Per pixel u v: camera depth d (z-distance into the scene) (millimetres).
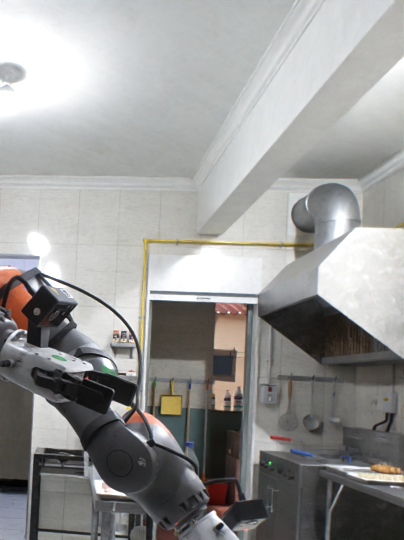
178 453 967
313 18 2548
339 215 4111
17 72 3268
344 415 4644
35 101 3618
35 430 4918
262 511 952
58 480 4883
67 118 3828
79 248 4927
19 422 6886
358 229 3560
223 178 4005
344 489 3736
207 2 2610
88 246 4919
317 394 4673
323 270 3575
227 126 3763
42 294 755
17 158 4563
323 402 4665
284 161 3222
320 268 3577
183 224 4835
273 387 4665
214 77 3231
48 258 4954
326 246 3876
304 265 4007
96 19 2774
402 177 4120
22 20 2812
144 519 5999
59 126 3953
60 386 705
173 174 4727
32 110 3741
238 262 4746
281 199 4753
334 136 3883
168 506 951
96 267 4905
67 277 4930
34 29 2878
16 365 759
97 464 984
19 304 1090
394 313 3521
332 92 2466
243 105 3457
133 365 4844
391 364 4100
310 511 3755
